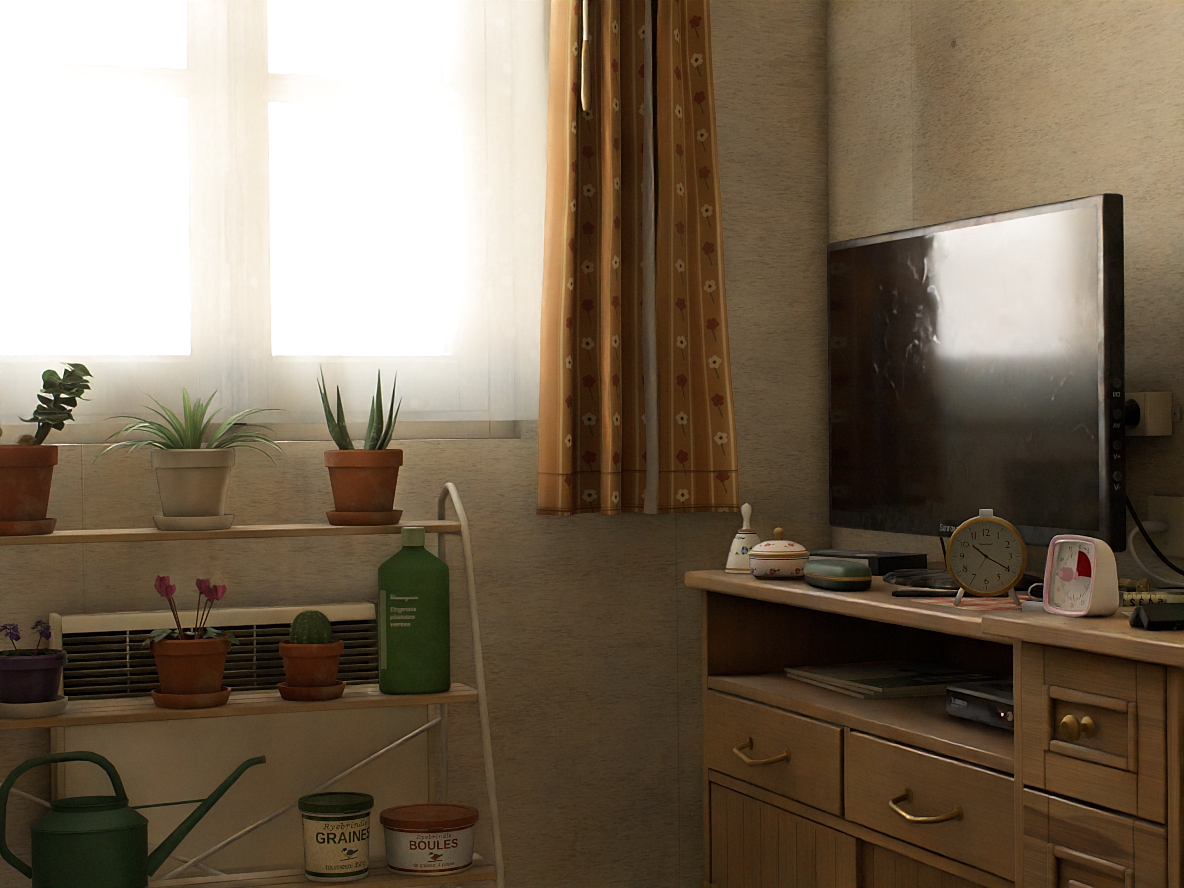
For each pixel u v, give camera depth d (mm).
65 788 3148
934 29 3355
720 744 3100
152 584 3290
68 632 3159
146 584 3287
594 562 3553
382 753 3144
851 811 2715
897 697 2884
